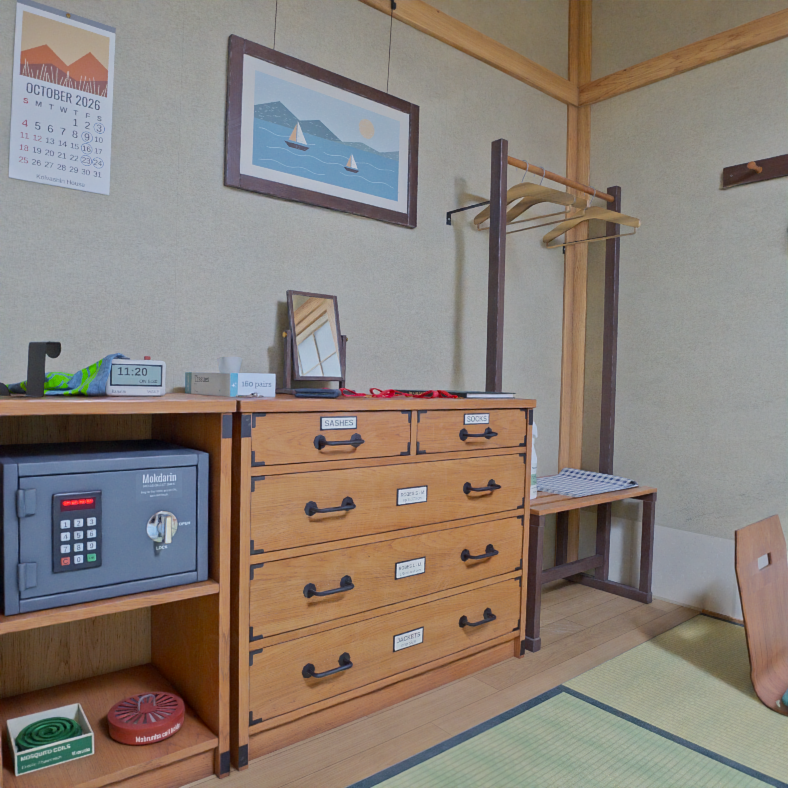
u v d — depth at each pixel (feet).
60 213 4.527
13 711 4.138
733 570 6.921
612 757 4.308
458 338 7.206
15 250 4.350
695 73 7.239
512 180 7.713
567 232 8.406
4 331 4.328
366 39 6.225
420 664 5.082
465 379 7.303
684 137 7.358
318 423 4.374
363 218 6.287
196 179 5.176
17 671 4.365
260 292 5.594
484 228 7.076
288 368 5.466
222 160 5.314
